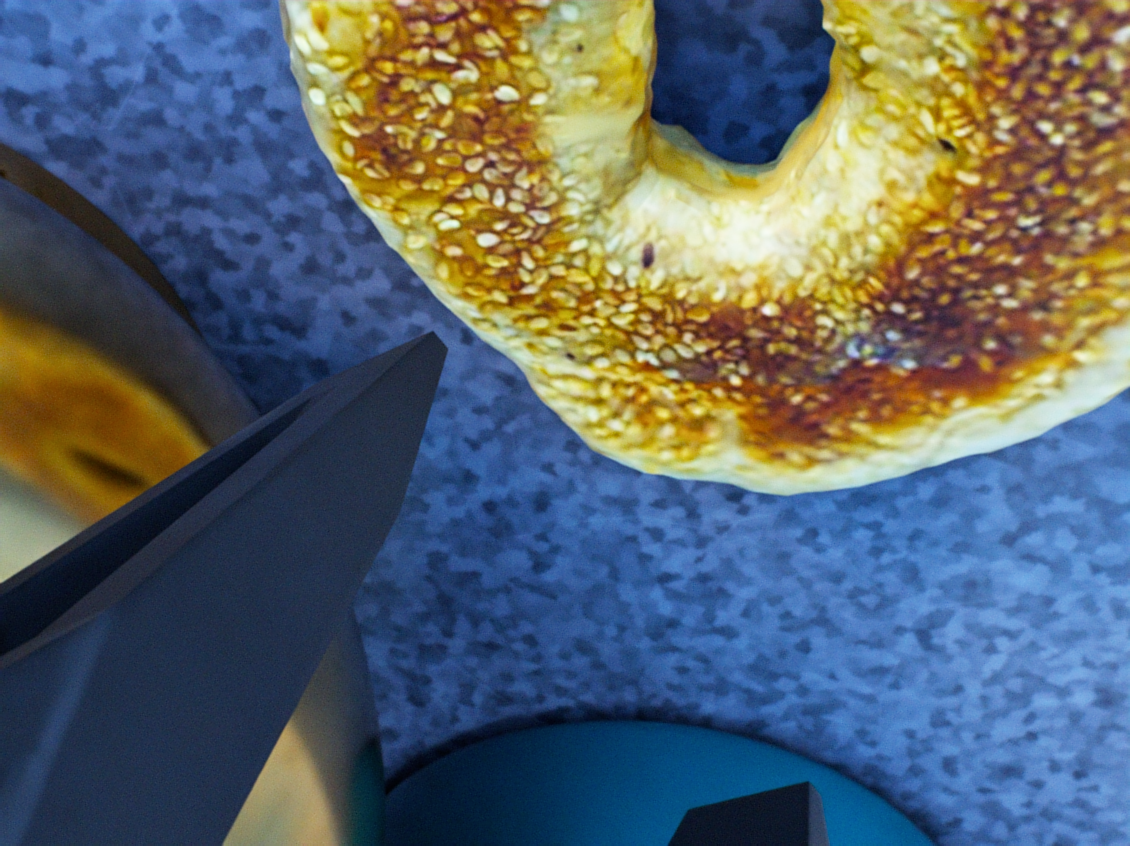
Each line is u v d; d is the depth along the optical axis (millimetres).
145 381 171
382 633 263
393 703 271
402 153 182
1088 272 181
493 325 197
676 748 259
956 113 171
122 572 88
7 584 105
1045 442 228
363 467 101
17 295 165
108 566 105
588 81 175
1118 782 263
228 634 86
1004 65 166
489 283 192
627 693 264
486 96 176
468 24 171
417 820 265
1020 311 185
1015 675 253
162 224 223
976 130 171
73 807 74
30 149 219
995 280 182
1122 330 186
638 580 250
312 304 228
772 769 259
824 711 262
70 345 165
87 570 104
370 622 261
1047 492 233
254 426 115
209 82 210
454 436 238
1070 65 164
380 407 105
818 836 128
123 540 106
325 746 176
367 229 220
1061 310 185
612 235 187
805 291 187
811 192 183
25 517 152
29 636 102
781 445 202
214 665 84
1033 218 176
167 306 193
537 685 265
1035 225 177
